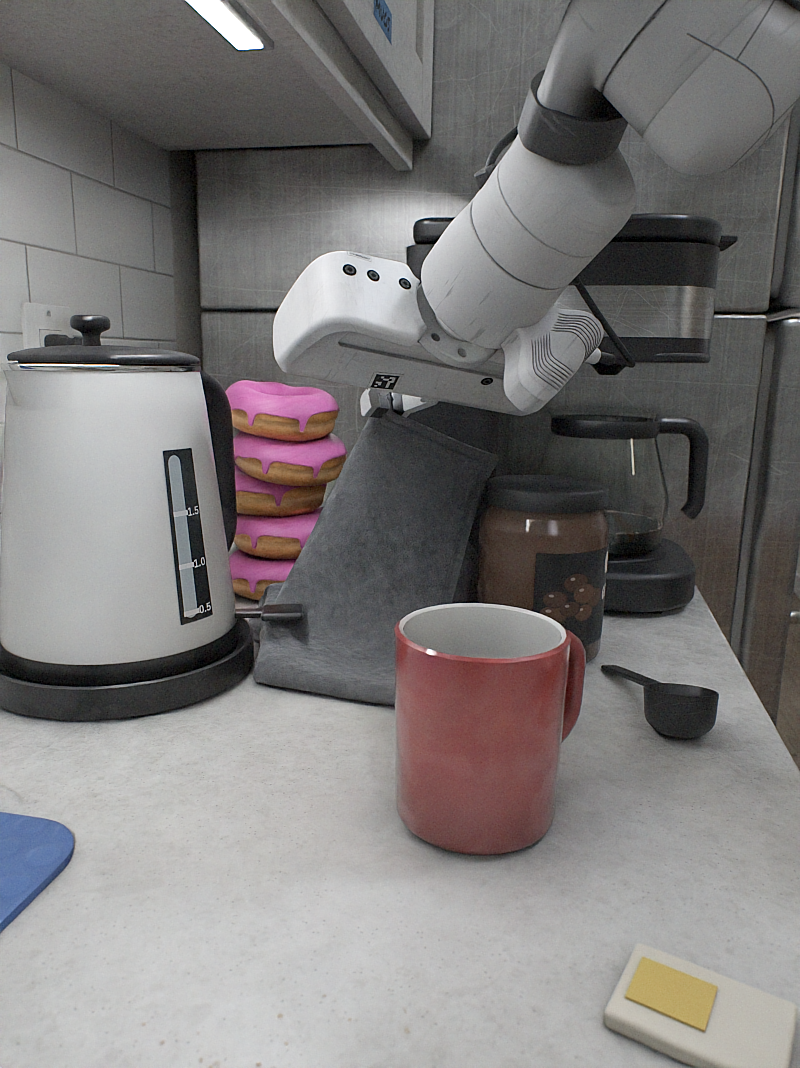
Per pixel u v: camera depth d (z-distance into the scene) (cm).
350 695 51.4
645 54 31.9
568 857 35.9
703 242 64.7
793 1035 25.9
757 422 89.6
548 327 46.4
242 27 57.4
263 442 68.6
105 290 84.4
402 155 84.7
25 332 72.0
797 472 88.7
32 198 72.3
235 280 97.5
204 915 31.7
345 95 64.8
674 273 63.2
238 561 72.7
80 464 47.0
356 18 58.2
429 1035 26.3
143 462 48.2
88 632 48.2
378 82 70.8
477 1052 25.7
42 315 73.9
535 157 37.3
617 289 64.1
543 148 36.6
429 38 84.4
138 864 34.8
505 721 33.9
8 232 69.6
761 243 84.8
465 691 33.7
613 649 62.1
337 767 43.4
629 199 39.2
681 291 63.6
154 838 36.7
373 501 58.9
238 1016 26.9
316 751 45.1
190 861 35.1
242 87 72.4
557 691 35.2
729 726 49.2
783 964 29.7
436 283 44.7
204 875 34.2
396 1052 25.6
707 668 58.6
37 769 42.6
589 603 57.0
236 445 69.9
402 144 84.4
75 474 47.1
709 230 64.0
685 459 90.9
